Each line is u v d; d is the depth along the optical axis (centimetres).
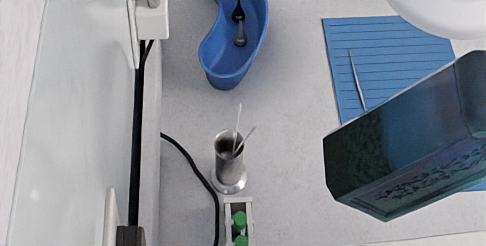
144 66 90.2
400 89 101.4
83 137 49.9
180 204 89.0
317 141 95.7
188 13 109.1
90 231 52.0
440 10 78.7
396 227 88.4
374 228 88.2
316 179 92.1
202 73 102.0
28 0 35.7
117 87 70.5
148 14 84.2
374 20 109.5
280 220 88.3
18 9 33.7
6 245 30.5
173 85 100.5
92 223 53.0
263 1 105.8
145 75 89.2
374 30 108.1
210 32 100.9
